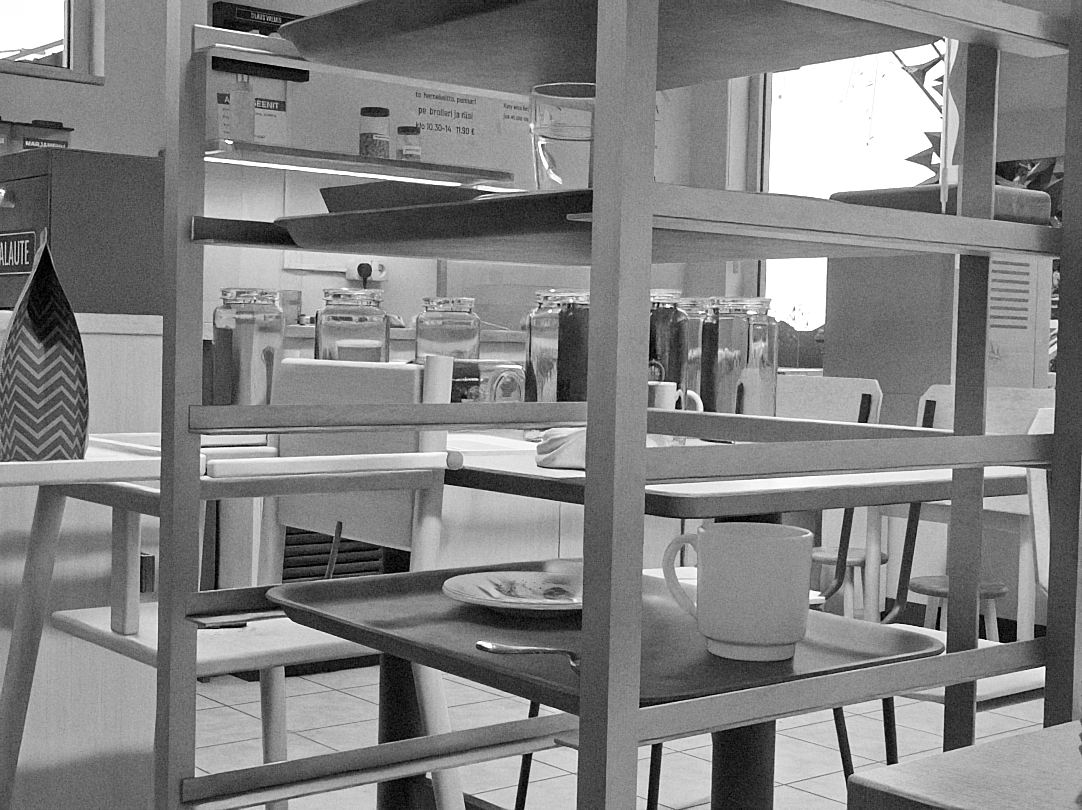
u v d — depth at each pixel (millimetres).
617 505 800
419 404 1314
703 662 1061
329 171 4489
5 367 1505
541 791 3059
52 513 1794
